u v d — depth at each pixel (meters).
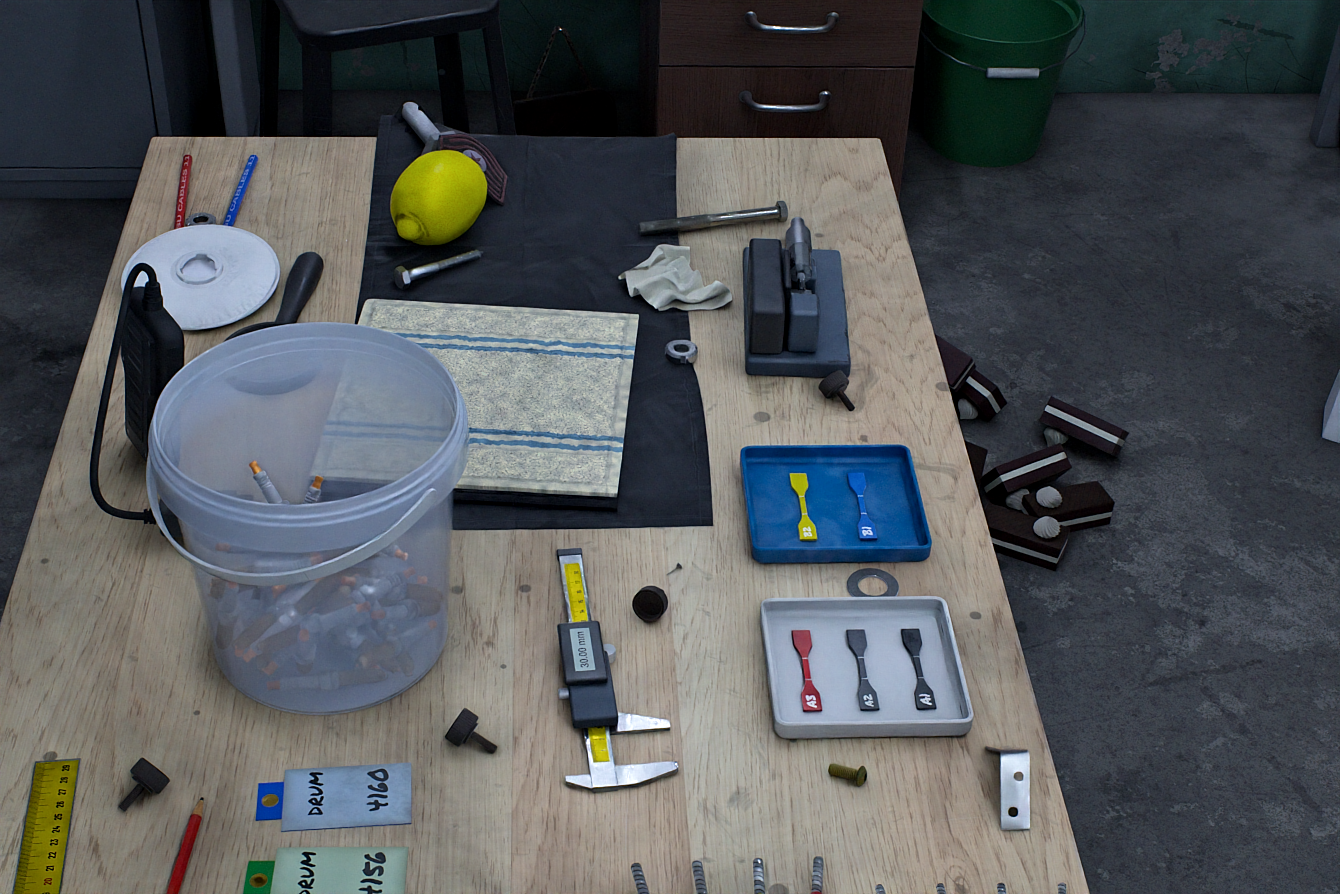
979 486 2.746
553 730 1.256
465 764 1.230
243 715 1.257
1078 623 2.605
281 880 1.153
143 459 1.458
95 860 1.161
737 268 1.691
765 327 1.541
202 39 3.579
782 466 1.472
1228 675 2.537
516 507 1.427
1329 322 3.191
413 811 1.199
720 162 1.833
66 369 2.973
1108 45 3.727
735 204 1.774
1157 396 3.014
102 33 3.162
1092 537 2.745
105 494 1.425
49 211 3.325
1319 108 3.630
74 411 1.501
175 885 1.139
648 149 1.845
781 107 3.041
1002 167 3.552
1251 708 2.491
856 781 1.219
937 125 3.546
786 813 1.208
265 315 1.611
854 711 1.274
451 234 1.673
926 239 3.349
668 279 1.636
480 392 1.522
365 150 1.828
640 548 1.398
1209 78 3.784
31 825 1.178
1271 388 3.041
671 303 1.640
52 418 2.877
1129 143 3.638
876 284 1.678
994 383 3.026
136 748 1.232
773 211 1.744
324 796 1.205
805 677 1.293
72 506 1.413
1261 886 2.265
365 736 1.246
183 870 1.150
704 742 1.252
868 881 1.168
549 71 3.696
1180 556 2.719
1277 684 2.527
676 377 1.560
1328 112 3.603
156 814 1.190
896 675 1.301
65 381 2.949
